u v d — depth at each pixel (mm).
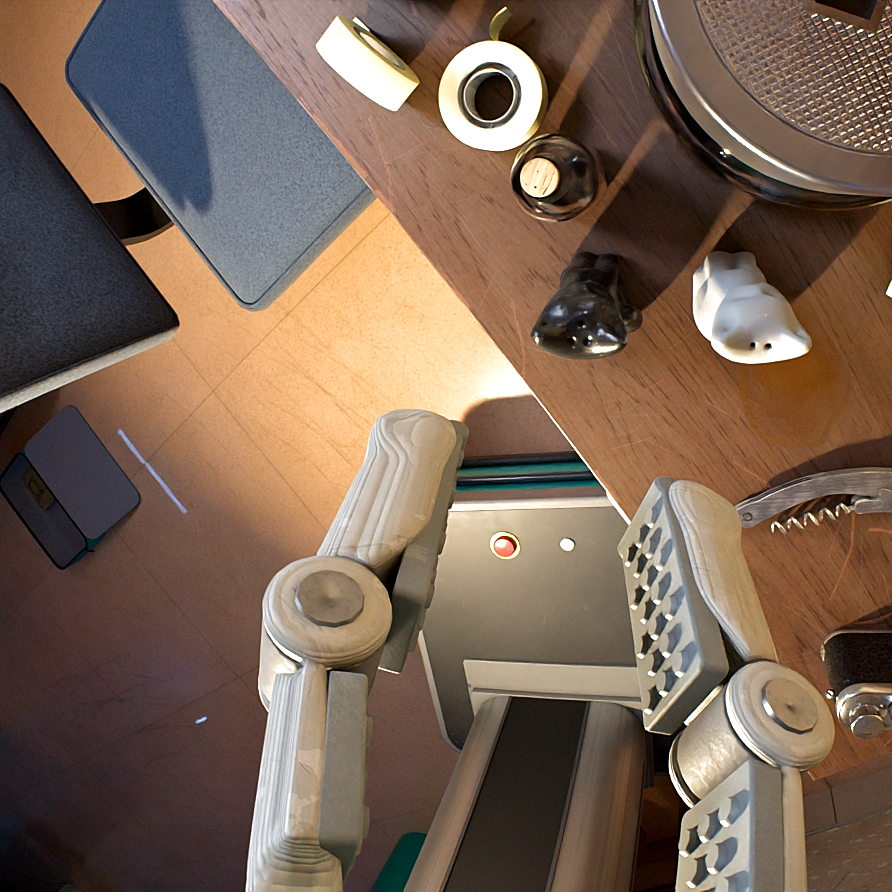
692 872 57
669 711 72
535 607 1025
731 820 55
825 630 374
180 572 1703
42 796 2715
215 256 776
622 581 955
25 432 1737
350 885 2025
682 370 352
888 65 139
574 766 907
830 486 336
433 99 344
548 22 309
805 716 61
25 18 1257
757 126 156
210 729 1937
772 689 63
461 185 357
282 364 1348
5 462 1825
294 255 744
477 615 1070
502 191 350
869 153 149
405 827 1788
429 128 351
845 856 1101
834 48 142
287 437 1411
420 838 1748
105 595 1872
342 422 1348
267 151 694
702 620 71
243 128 698
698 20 151
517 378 1183
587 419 381
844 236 298
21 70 1310
